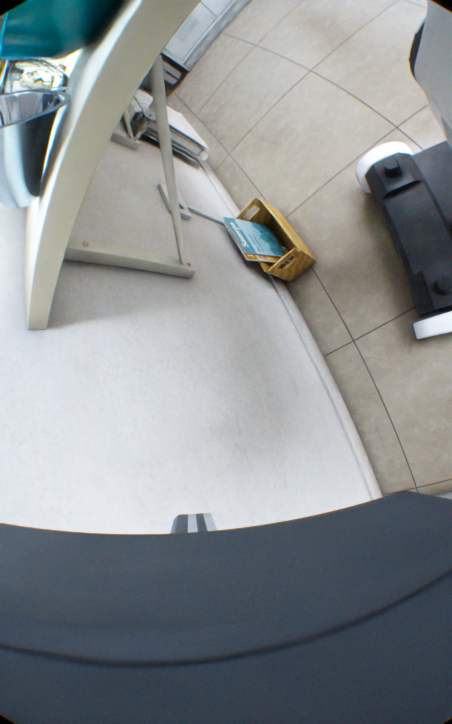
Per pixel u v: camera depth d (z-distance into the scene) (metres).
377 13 0.420
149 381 0.381
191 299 0.545
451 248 0.451
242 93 0.961
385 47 0.478
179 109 1.310
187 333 0.488
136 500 0.285
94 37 0.089
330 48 0.612
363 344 0.806
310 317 0.931
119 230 0.482
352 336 0.830
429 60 0.122
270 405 0.569
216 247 0.752
